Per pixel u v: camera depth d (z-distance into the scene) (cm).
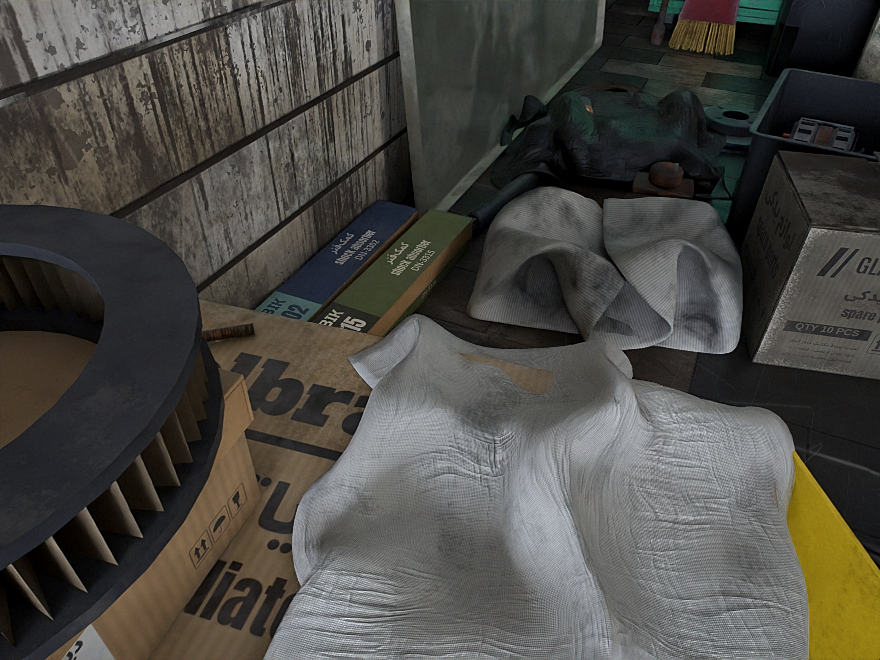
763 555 37.9
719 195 133.2
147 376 26.0
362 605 32.8
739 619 34.7
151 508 27.2
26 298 37.1
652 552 38.3
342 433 45.4
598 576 31.8
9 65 52.9
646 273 88.8
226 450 35.1
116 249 33.3
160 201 71.6
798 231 82.6
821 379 91.0
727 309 90.9
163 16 65.2
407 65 102.9
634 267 89.1
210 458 29.8
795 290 85.1
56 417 24.2
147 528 26.6
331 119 98.0
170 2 65.5
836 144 126.1
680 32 206.3
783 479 43.5
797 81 135.3
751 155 110.7
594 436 39.3
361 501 39.4
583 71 194.2
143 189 69.0
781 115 140.1
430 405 43.6
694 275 94.4
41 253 33.5
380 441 41.2
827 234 79.5
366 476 40.0
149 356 27.0
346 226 111.3
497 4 133.9
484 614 33.5
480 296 97.8
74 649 27.9
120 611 30.2
